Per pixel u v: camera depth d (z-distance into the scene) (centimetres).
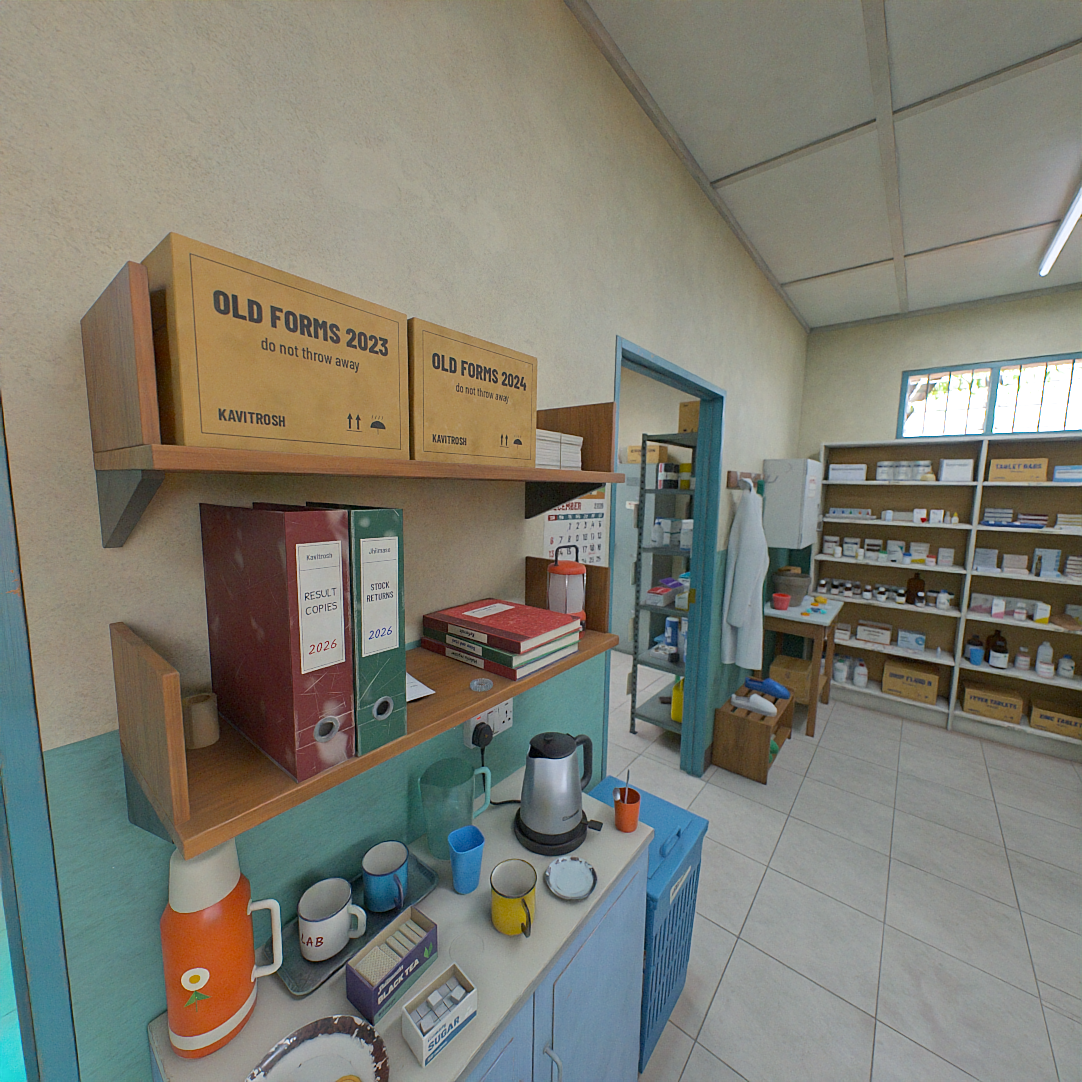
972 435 316.1
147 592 64.2
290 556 51.5
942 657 318.8
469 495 108.4
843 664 353.5
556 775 100.7
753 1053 132.5
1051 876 195.7
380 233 85.9
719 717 265.1
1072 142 168.2
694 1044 134.6
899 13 123.9
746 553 248.5
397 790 99.8
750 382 266.2
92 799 61.7
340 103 78.4
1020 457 300.7
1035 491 297.8
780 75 143.1
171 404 45.2
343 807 90.2
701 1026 139.1
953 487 322.2
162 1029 67.4
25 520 54.9
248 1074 62.5
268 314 48.4
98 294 58.0
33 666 56.4
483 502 112.0
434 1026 66.1
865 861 201.8
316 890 82.5
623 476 105.5
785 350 320.9
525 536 125.1
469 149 99.8
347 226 81.1
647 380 457.1
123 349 44.3
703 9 123.8
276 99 71.1
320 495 81.5
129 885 65.5
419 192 91.4
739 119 160.5
